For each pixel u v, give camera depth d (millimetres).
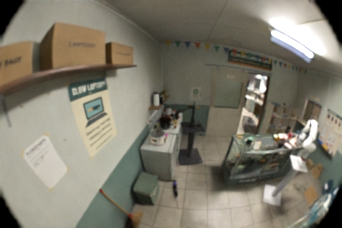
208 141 3003
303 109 1697
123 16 853
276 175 1308
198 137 3223
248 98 4998
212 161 2278
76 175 529
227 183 1539
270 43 1180
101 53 500
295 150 1019
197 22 1177
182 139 3168
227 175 1607
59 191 344
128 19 961
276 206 829
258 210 951
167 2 705
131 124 1402
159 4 738
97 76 748
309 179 764
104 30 676
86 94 660
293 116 2102
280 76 2015
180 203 1426
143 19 1064
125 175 1218
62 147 455
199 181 1820
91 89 704
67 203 365
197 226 1013
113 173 983
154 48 2028
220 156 2395
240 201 1247
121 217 960
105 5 544
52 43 194
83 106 642
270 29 694
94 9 462
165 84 2888
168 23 1256
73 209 391
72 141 543
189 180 1865
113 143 1023
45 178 276
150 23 1219
